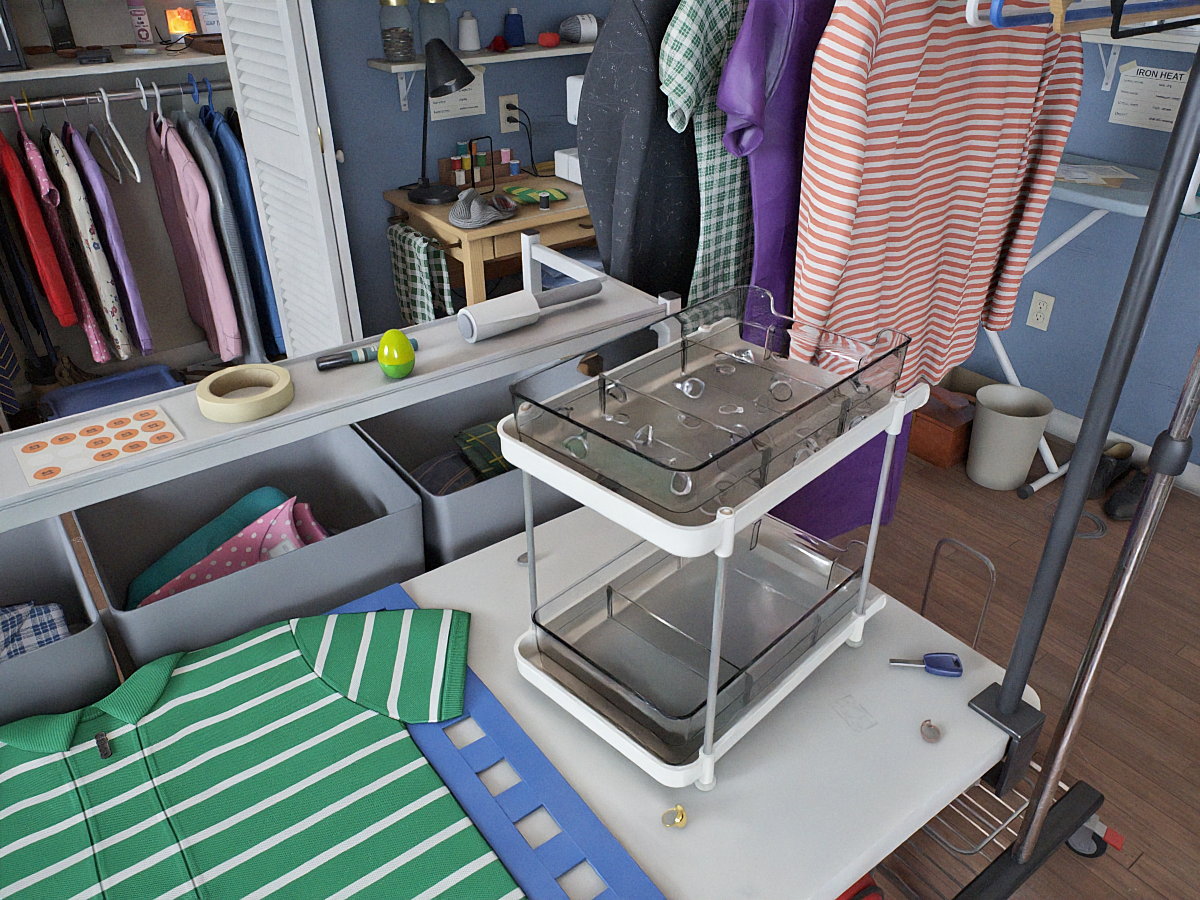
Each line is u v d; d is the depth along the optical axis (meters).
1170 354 2.583
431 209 2.559
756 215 1.231
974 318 1.433
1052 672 2.024
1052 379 2.899
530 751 0.912
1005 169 1.313
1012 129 1.283
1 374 2.661
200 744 0.915
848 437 0.827
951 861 1.623
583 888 0.790
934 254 1.300
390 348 1.066
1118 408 2.754
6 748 0.907
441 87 2.492
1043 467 2.768
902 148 1.149
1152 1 1.112
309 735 0.925
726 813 0.855
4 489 0.891
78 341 3.142
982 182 1.267
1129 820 1.695
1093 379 2.790
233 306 2.815
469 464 1.512
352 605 1.105
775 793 0.875
